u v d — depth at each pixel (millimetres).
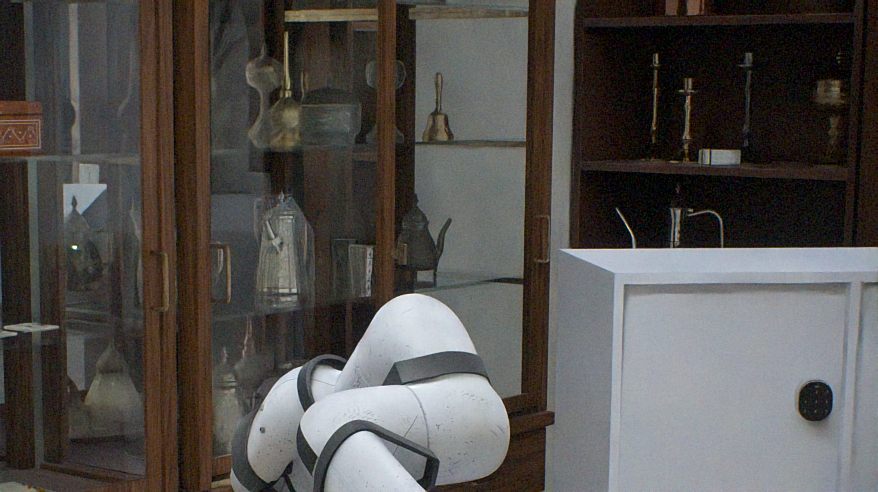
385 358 1486
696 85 4798
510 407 3834
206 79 3043
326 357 1586
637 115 4762
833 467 3118
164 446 3065
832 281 3048
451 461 1430
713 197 4808
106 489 2983
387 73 3407
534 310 3861
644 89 4774
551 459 4696
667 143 4874
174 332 3052
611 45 4632
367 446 1344
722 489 3103
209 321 3112
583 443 3241
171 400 3064
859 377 3096
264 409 1597
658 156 4646
